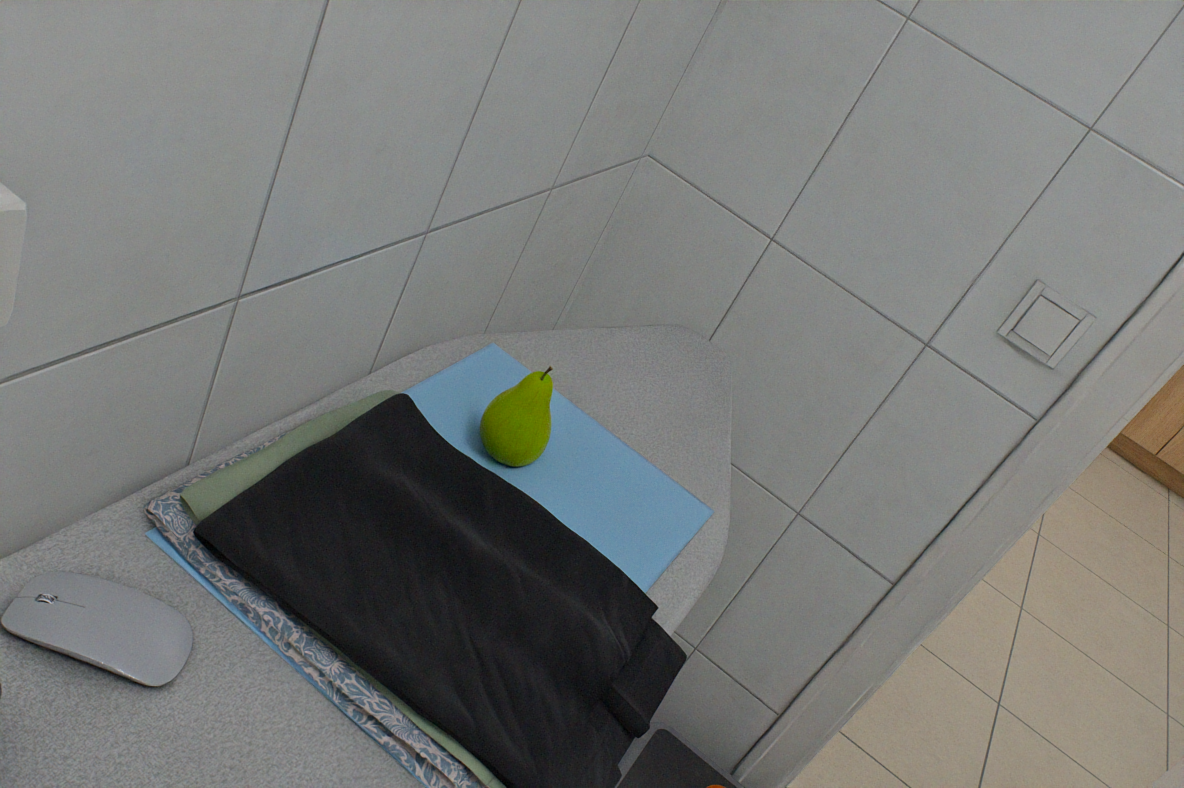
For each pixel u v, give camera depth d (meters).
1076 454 1.316
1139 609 3.139
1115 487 3.762
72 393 0.720
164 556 0.738
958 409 1.373
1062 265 1.257
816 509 1.518
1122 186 1.200
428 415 0.984
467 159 1.004
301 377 0.995
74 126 0.577
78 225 0.626
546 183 1.211
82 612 0.654
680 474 1.090
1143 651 2.959
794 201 1.387
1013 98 1.224
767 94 1.358
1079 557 3.230
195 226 0.720
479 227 1.128
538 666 0.777
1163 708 2.776
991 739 2.371
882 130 1.305
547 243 1.341
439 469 0.884
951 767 2.241
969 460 1.388
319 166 0.801
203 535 0.729
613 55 1.143
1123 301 1.238
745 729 1.708
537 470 0.991
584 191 1.336
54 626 0.642
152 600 0.687
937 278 1.331
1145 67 1.152
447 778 0.689
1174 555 3.535
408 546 0.806
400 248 1.001
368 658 0.708
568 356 1.174
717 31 1.363
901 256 1.344
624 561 0.944
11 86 0.527
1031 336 1.286
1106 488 3.721
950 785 2.196
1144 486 3.884
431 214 1.012
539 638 0.789
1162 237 1.197
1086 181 1.216
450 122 0.930
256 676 0.696
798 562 1.561
